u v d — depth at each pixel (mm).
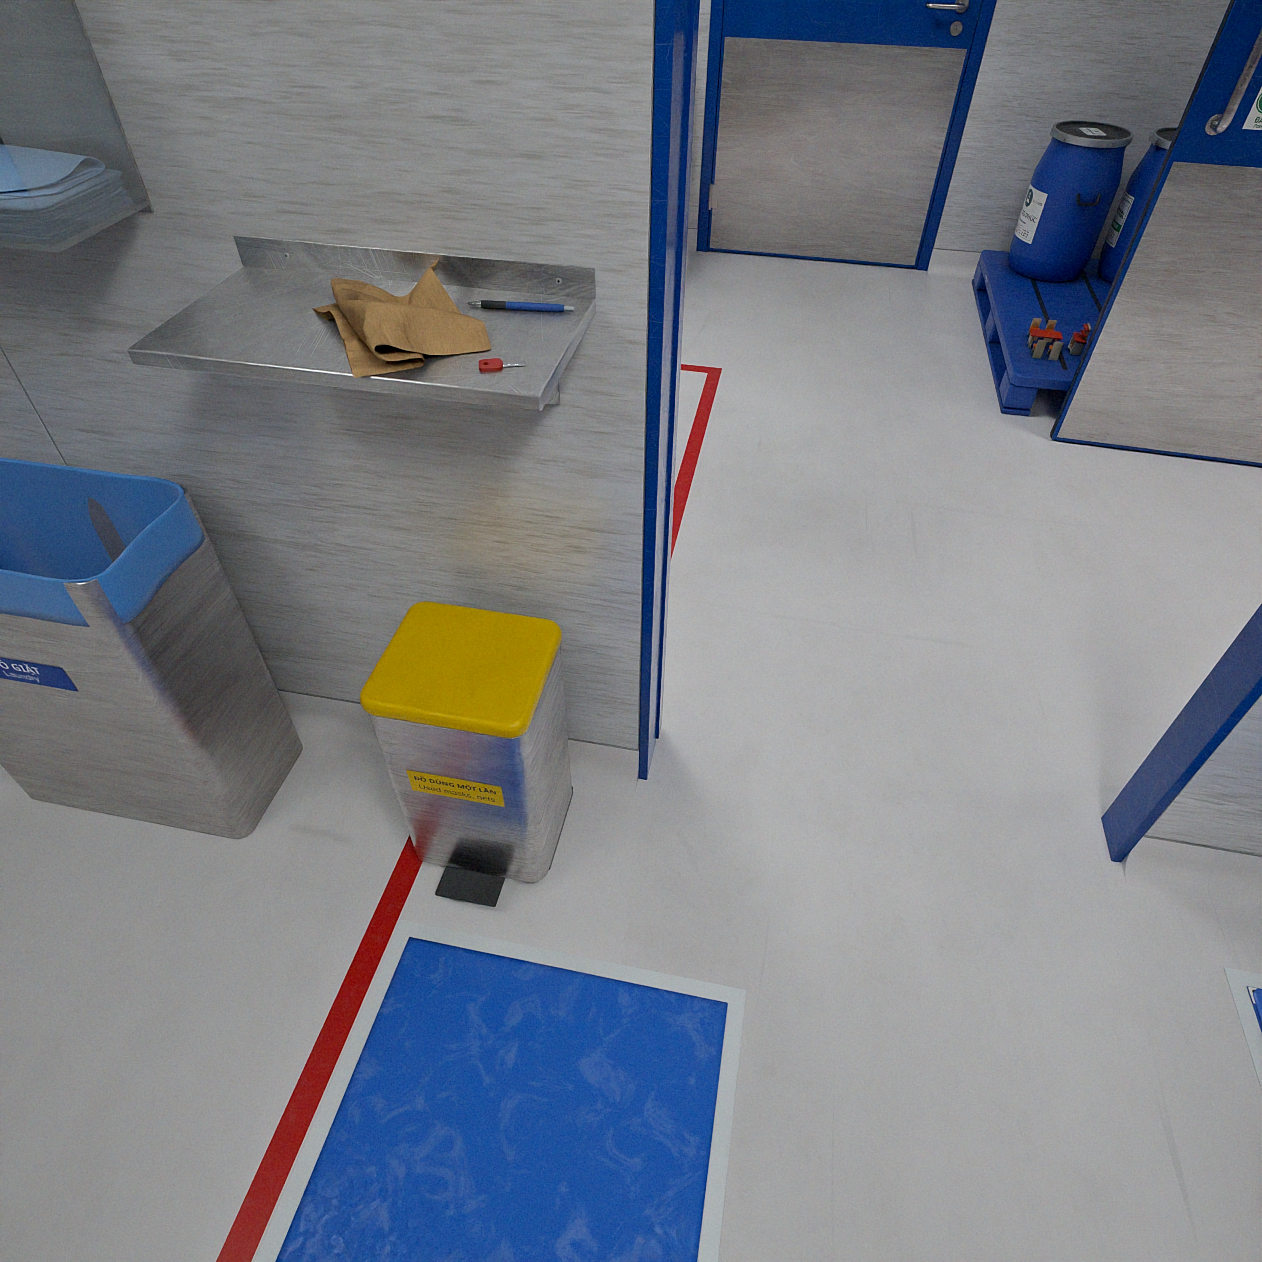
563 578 1424
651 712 1665
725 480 2611
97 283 1199
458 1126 1311
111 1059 1379
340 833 1690
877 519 2473
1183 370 2542
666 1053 1392
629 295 1054
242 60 952
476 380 907
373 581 1525
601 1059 1384
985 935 1550
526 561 1413
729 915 1573
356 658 1699
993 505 2531
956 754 1851
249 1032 1412
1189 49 3128
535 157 962
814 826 1714
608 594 1429
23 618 1269
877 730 1898
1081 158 3084
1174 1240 1218
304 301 1049
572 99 913
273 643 1719
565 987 1469
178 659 1385
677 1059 1385
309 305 1040
